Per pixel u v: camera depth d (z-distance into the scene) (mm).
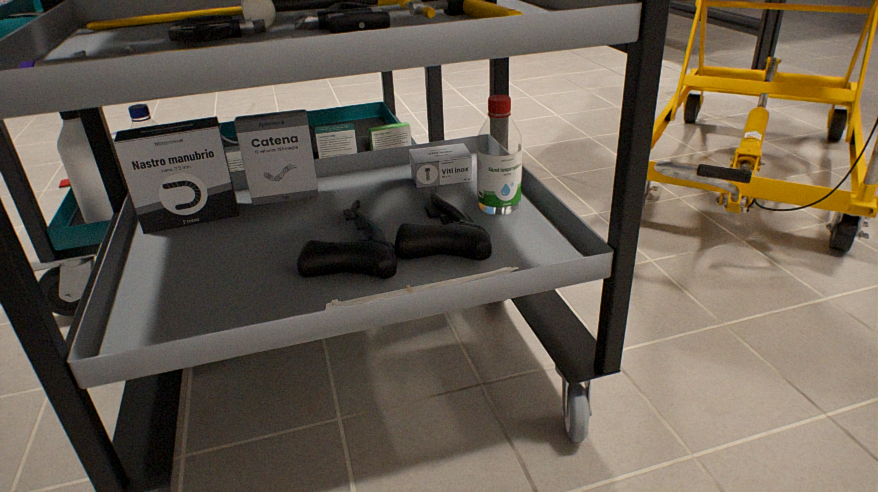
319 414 852
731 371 887
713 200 1355
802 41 2583
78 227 983
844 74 2143
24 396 908
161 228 811
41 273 1214
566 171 1525
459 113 1951
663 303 1037
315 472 766
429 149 914
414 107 2025
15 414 876
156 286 695
